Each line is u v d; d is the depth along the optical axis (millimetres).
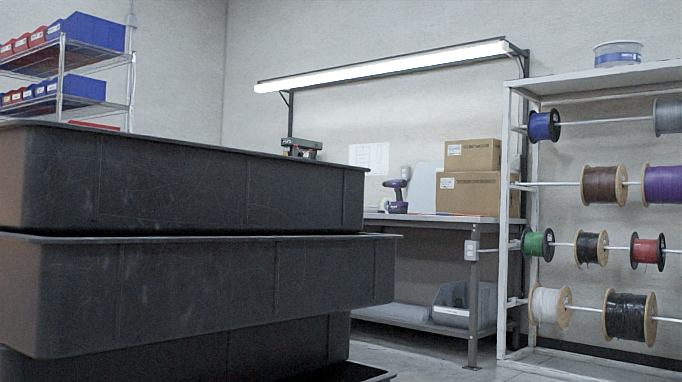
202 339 553
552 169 3838
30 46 3371
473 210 3662
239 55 6044
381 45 4831
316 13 5347
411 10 4653
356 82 4985
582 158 3716
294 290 553
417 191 4388
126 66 5298
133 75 3383
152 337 433
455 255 4172
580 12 3777
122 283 414
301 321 663
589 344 3624
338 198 694
